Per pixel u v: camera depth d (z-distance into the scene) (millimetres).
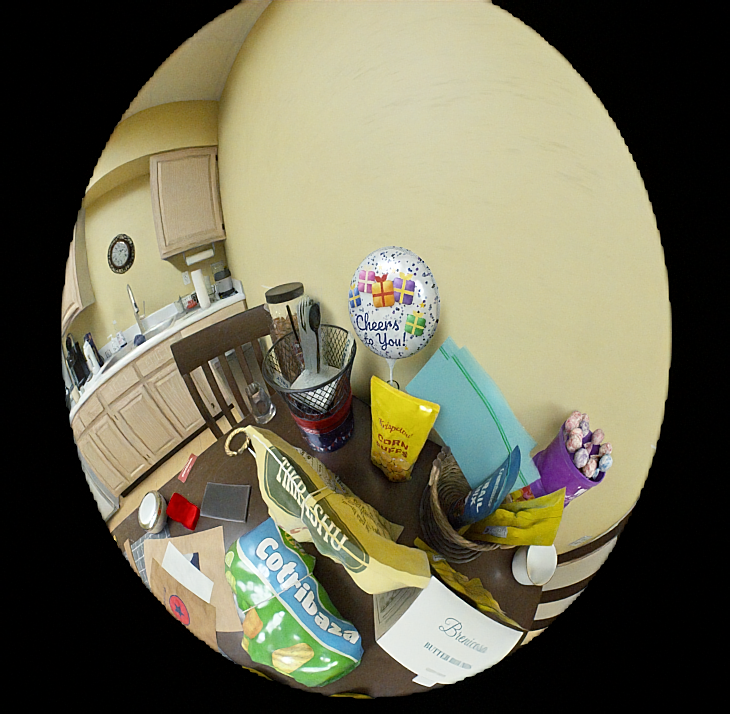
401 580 61
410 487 292
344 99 198
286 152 342
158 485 461
